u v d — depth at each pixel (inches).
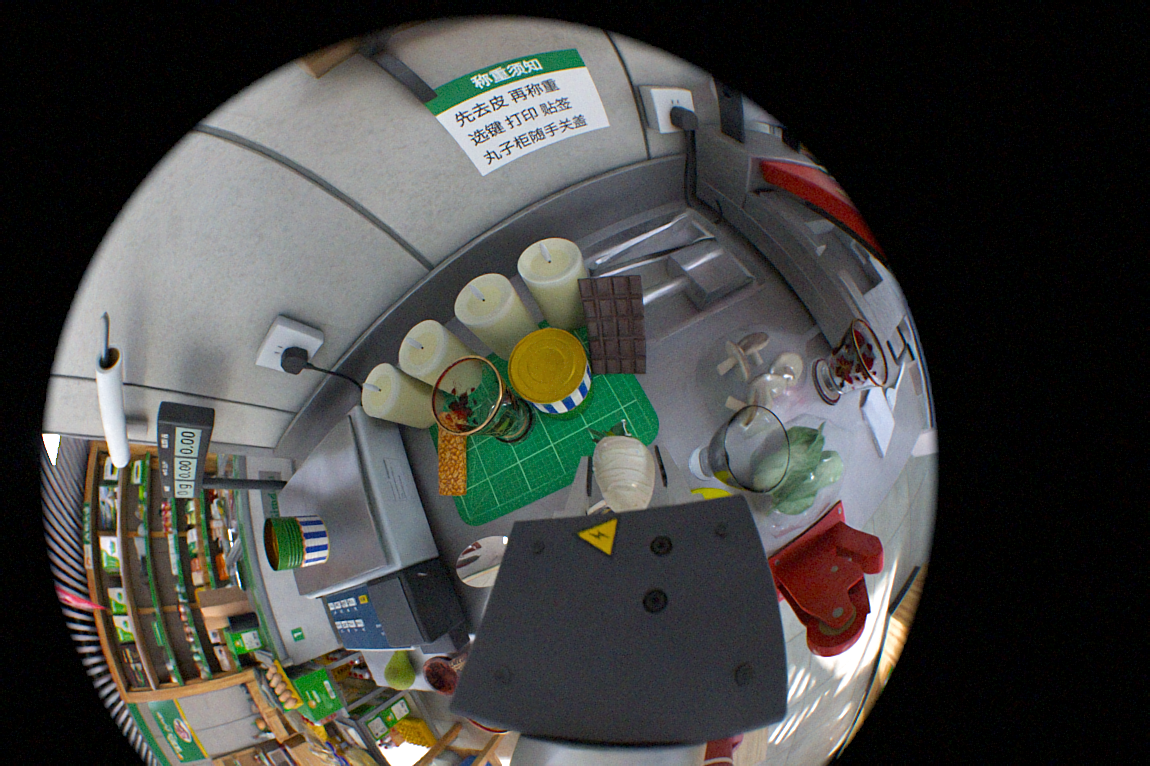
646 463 5.70
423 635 11.99
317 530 14.30
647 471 5.65
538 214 10.72
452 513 16.13
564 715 2.08
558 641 2.84
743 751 7.24
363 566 13.15
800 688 16.48
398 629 12.66
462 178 8.26
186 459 9.05
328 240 8.79
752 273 7.79
